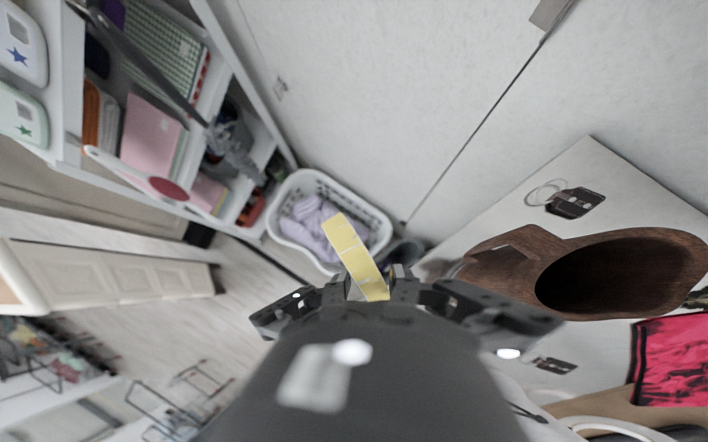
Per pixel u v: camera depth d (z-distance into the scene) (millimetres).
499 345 69
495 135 292
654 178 229
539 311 67
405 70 287
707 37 144
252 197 990
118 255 896
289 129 670
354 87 365
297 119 583
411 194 572
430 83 282
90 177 441
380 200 737
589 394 346
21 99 329
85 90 459
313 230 916
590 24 167
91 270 816
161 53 438
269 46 400
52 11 283
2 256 601
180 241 1285
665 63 163
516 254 210
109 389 3405
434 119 327
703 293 251
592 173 236
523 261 189
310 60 370
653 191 229
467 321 79
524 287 182
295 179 814
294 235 968
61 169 402
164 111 519
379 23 255
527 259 184
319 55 350
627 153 224
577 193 243
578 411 365
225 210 838
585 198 243
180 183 596
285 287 1447
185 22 427
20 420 2110
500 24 197
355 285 1147
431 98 300
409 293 87
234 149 544
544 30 183
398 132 397
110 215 894
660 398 309
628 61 172
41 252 682
